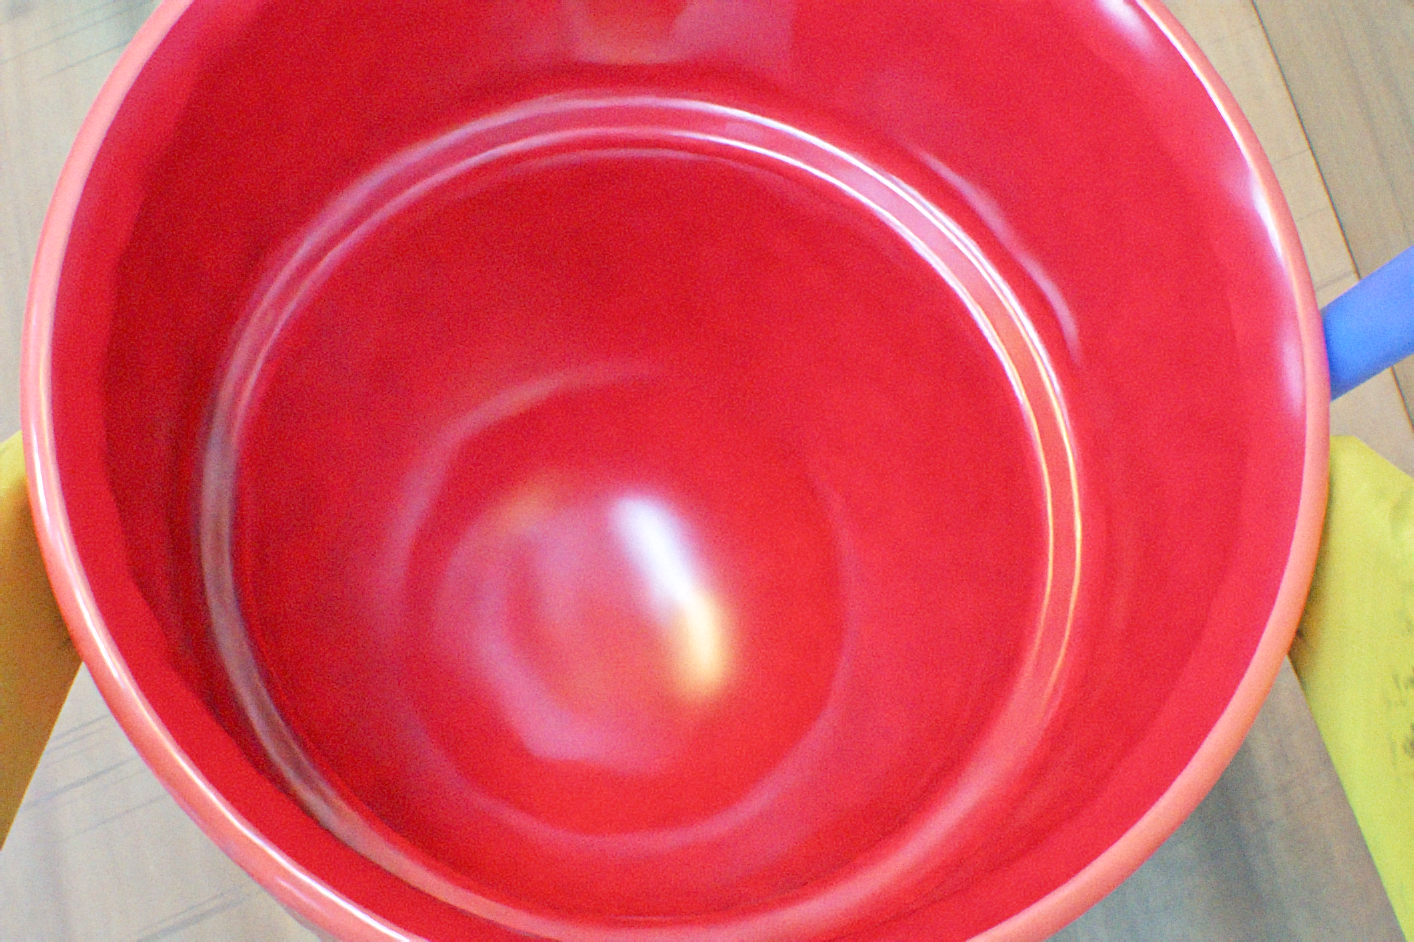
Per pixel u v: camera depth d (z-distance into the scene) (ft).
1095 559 0.552
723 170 0.589
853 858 0.548
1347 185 0.797
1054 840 0.413
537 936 0.400
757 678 0.699
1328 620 0.437
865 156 0.580
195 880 0.695
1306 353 0.437
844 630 0.689
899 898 0.521
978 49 0.506
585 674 0.702
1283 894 0.733
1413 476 0.787
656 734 0.696
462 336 0.661
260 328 0.549
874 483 0.675
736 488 0.709
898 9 0.512
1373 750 0.403
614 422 0.707
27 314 0.412
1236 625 0.425
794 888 0.578
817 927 0.519
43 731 0.432
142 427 0.472
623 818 0.677
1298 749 0.750
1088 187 0.508
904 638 0.664
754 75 0.569
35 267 0.415
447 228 0.594
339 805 0.515
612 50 0.560
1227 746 0.411
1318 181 0.820
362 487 0.665
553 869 0.651
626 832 0.672
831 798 0.653
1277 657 0.417
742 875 0.639
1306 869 0.737
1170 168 0.466
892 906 0.519
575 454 0.709
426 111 0.559
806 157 0.580
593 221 0.625
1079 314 0.546
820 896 0.521
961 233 0.577
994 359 0.571
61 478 0.402
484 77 0.557
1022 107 0.512
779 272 0.636
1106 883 0.400
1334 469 0.437
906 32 0.520
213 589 0.528
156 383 0.487
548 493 0.710
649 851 0.665
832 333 0.648
